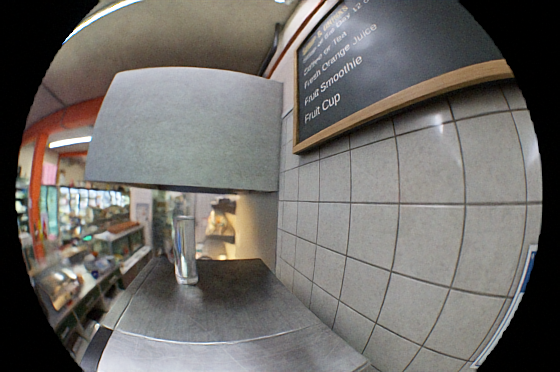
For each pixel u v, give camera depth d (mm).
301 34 504
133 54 638
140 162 444
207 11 516
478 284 62
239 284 364
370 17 166
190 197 9339
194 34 705
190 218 347
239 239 1445
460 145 109
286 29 683
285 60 666
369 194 264
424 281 144
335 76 312
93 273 862
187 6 413
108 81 770
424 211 165
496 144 53
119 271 1405
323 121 364
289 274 523
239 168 591
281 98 663
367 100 237
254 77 615
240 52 1001
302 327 216
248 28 745
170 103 481
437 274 128
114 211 3784
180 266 308
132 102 409
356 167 295
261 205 846
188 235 323
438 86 104
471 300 63
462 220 109
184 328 173
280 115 659
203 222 3392
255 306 276
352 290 270
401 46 139
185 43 773
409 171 191
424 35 87
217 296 294
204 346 147
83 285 593
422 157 169
